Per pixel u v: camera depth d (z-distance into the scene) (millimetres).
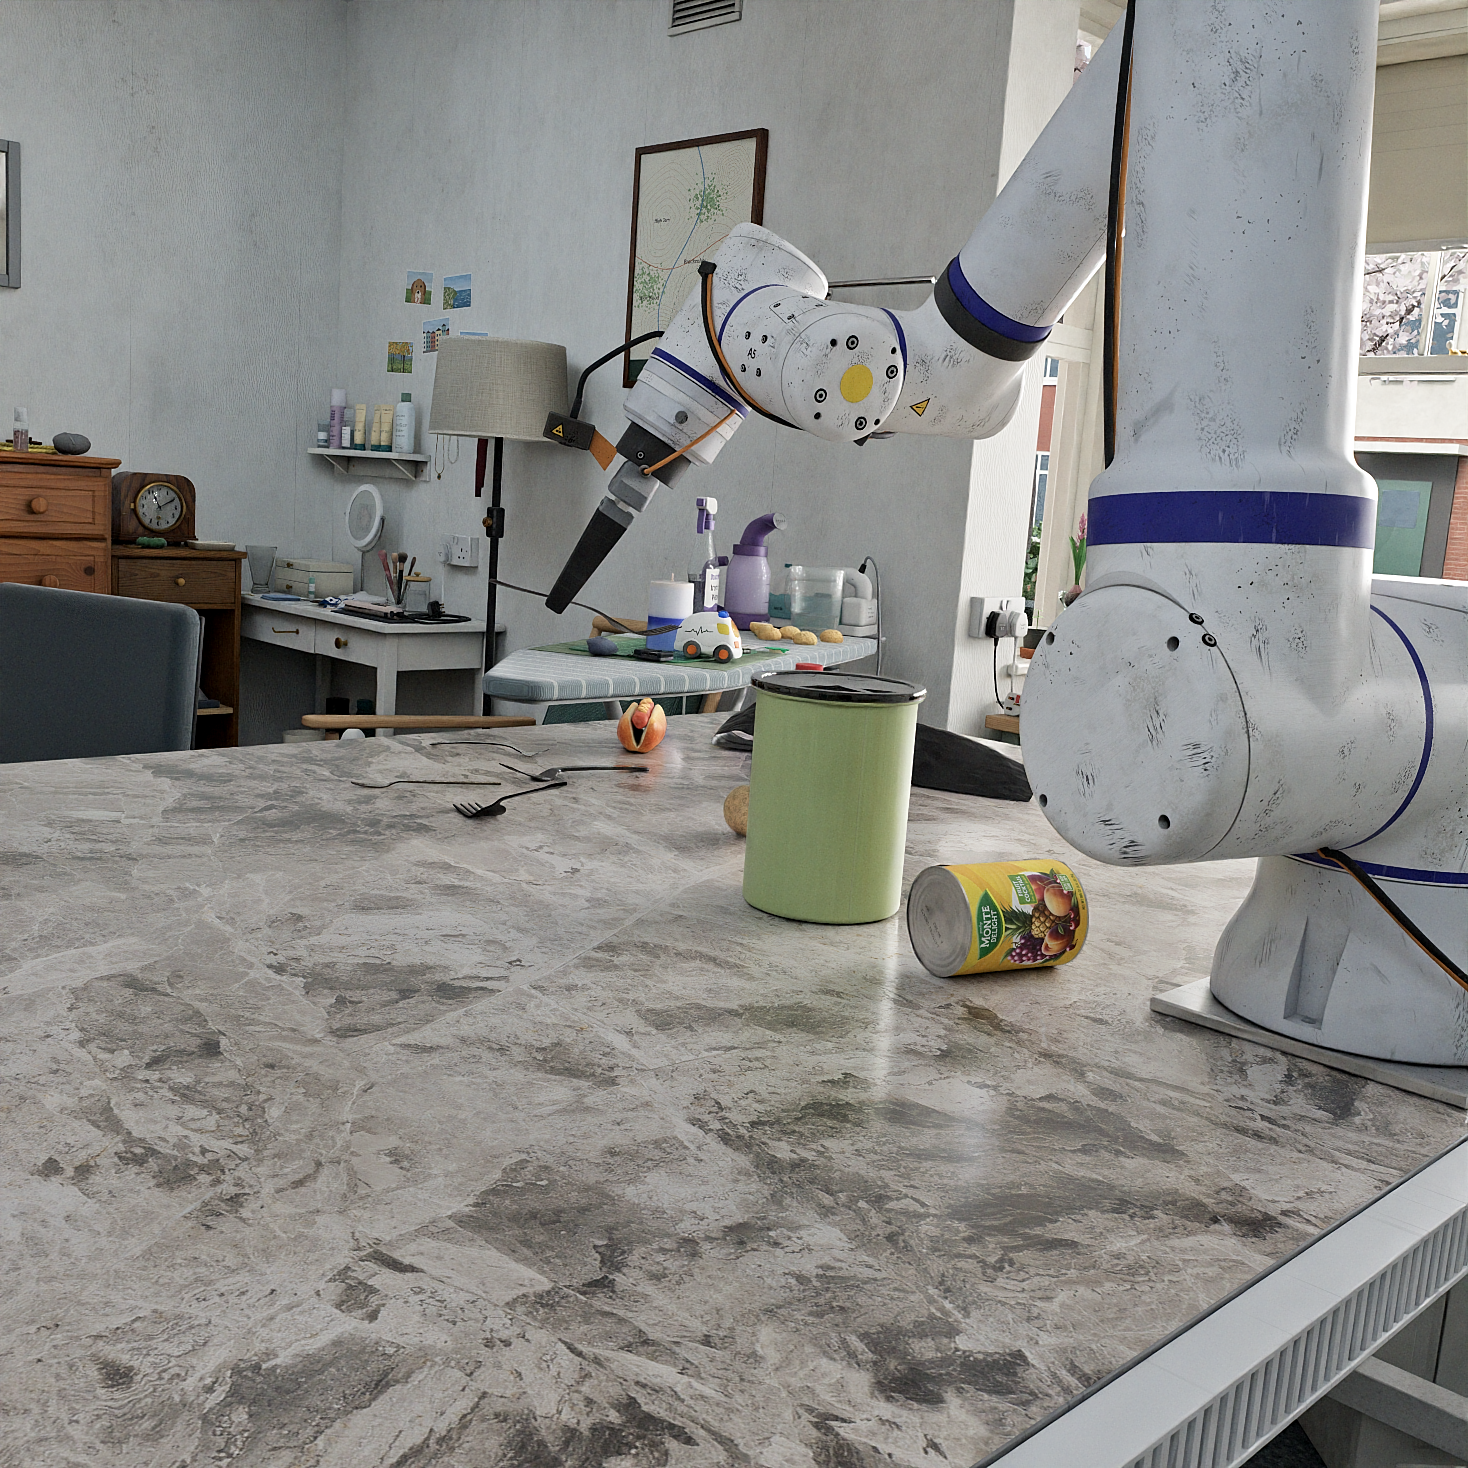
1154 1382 581
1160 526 826
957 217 3141
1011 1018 976
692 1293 615
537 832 1394
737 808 1420
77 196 4268
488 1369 553
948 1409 549
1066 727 873
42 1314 567
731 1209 689
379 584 4799
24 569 3892
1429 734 869
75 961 957
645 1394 545
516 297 4210
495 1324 582
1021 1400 557
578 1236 655
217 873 1181
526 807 1495
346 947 1023
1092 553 879
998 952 1035
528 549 4241
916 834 1500
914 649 3290
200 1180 681
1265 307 810
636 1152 741
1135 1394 572
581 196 3987
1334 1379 666
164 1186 673
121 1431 503
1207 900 1320
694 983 1000
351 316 4820
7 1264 600
